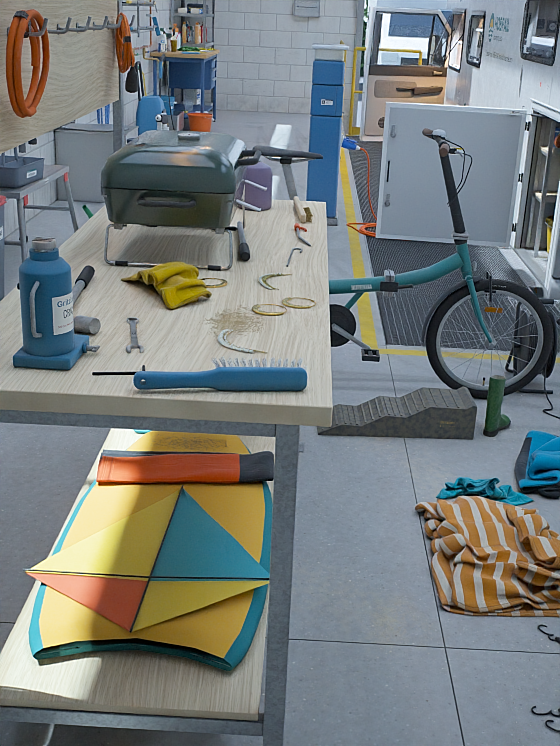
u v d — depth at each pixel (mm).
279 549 1646
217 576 2091
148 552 2193
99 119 8232
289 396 1535
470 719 2086
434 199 6263
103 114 8664
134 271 2200
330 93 6452
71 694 1817
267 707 1770
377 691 2160
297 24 13357
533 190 6238
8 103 1861
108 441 2864
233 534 2291
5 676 1856
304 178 8584
